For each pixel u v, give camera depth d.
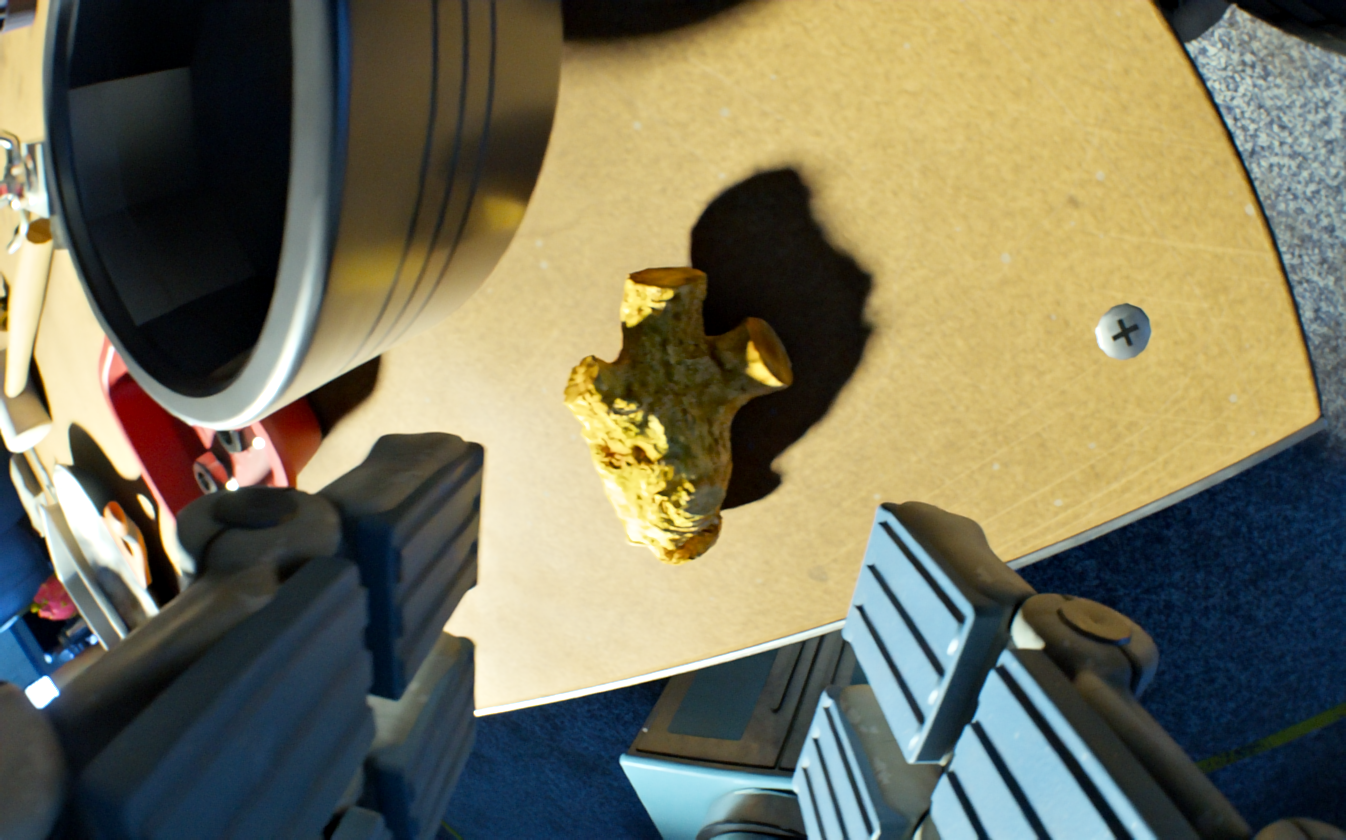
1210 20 0.538
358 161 0.060
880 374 0.129
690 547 0.152
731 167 0.122
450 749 0.074
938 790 0.050
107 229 0.101
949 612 0.056
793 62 0.107
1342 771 0.862
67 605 0.710
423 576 0.060
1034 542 0.130
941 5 0.091
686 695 0.817
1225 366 0.095
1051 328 0.110
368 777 0.060
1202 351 0.097
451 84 0.067
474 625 0.233
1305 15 0.151
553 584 0.201
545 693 0.235
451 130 0.071
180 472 0.272
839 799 0.073
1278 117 0.554
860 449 0.139
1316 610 0.801
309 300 0.068
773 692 0.775
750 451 0.150
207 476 0.253
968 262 0.111
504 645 0.231
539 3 0.076
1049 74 0.089
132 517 0.403
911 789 0.065
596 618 0.201
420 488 0.061
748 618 0.175
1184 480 0.109
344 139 0.057
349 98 0.055
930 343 0.122
